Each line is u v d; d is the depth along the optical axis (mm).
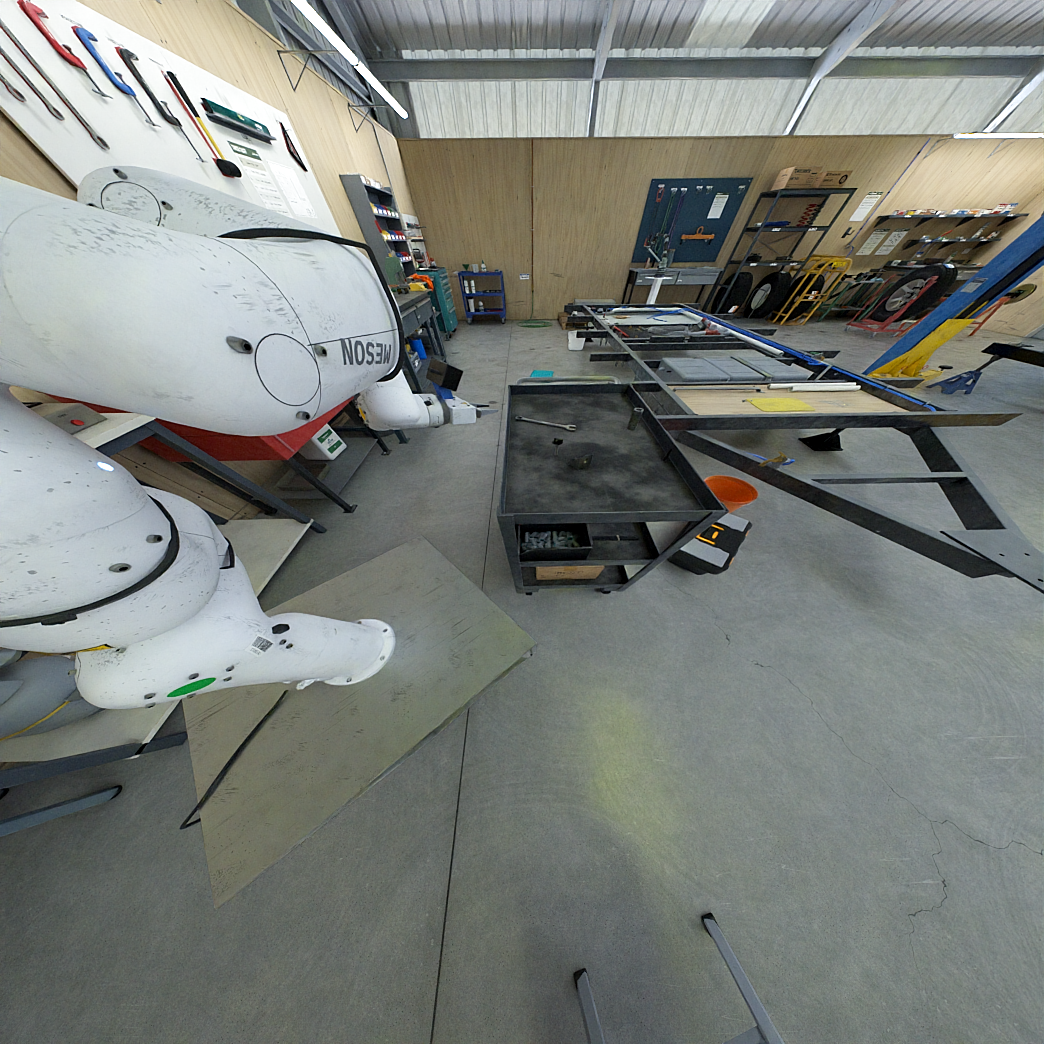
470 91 3514
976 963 618
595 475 678
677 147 3804
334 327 130
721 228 4526
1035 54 3362
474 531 1551
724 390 1889
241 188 1588
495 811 789
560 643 1116
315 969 619
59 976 615
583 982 593
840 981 605
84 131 1019
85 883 705
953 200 4299
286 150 1903
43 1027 575
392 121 3699
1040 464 1966
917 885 693
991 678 1017
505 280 5105
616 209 4321
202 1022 578
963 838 747
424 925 658
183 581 165
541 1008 586
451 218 4376
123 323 75
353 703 394
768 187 4146
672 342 2725
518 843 746
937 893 685
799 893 686
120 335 76
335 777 339
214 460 1013
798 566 1370
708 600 1244
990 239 4572
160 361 83
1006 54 3359
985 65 3417
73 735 819
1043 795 803
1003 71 3455
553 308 5527
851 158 3916
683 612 1205
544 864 721
